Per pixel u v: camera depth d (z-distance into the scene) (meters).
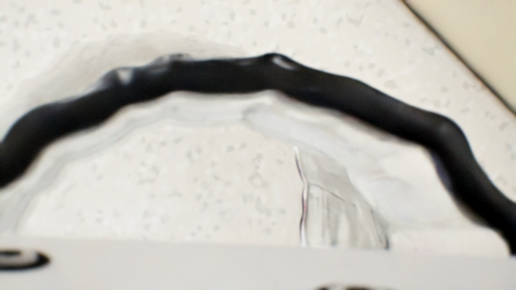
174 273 0.088
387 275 0.090
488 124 0.464
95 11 0.464
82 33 0.463
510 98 0.463
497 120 0.464
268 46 0.465
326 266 0.091
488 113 0.464
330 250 0.096
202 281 0.086
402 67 0.465
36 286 0.084
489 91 0.466
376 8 0.467
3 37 0.462
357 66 0.465
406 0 0.473
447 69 0.466
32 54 0.462
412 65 0.465
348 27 0.466
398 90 0.464
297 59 0.464
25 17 0.463
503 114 0.465
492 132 0.464
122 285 0.085
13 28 0.462
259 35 0.465
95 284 0.085
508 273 0.092
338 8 0.467
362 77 0.464
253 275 0.088
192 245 0.095
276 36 0.465
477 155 0.463
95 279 0.086
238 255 0.093
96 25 0.464
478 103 0.465
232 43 0.464
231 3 0.466
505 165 0.463
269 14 0.466
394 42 0.466
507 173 0.462
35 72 0.461
